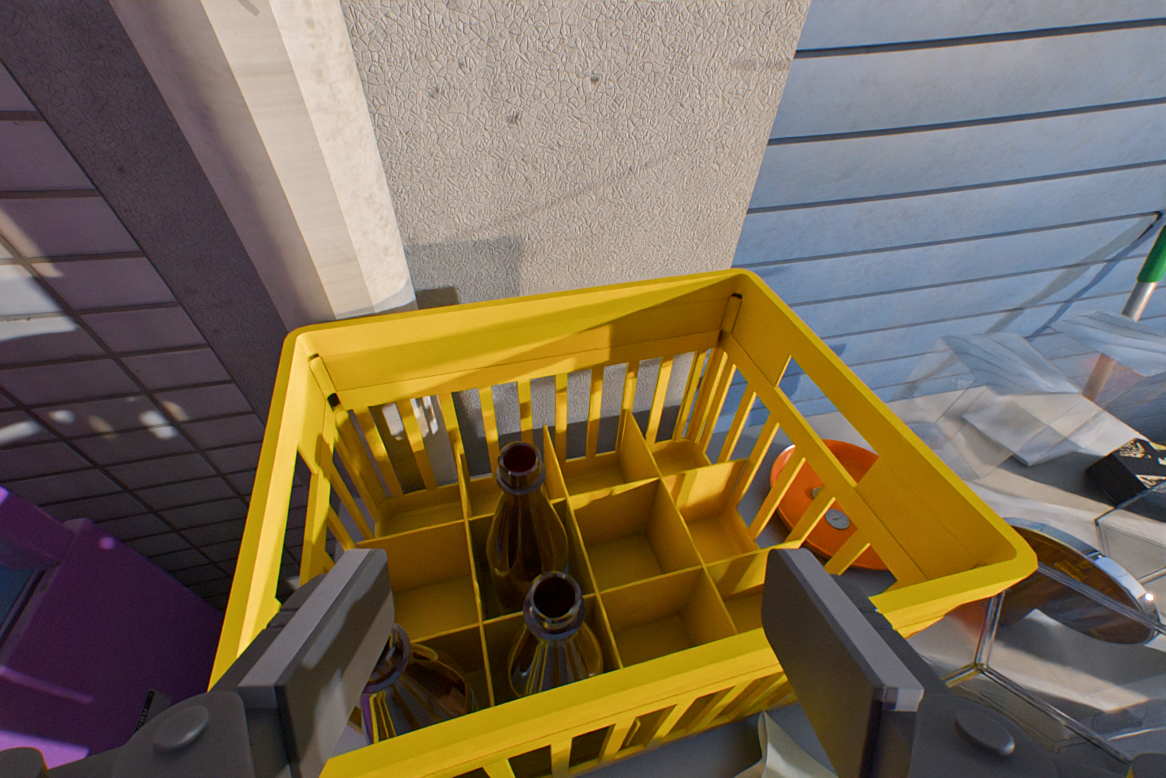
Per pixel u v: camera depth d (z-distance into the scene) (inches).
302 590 3.76
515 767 15.19
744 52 16.39
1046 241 32.58
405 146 15.96
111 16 12.61
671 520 17.46
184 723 2.44
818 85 21.73
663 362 18.80
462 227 18.36
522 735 8.85
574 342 16.86
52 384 19.12
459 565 18.55
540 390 25.66
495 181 17.44
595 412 19.88
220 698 2.63
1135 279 37.81
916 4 20.46
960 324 36.99
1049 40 23.10
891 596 8.95
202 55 9.97
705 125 17.78
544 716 7.58
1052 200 30.04
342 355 14.77
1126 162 29.46
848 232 28.00
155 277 17.11
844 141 24.05
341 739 15.81
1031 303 37.18
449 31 14.15
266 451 10.91
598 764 14.41
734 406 37.73
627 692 7.93
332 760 7.12
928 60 22.26
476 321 15.14
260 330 19.42
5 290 16.46
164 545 27.39
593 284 21.64
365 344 14.67
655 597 16.36
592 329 16.66
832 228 27.53
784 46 16.57
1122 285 38.07
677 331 17.79
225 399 21.38
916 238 29.72
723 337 18.50
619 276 21.66
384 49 14.10
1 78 13.01
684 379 27.77
